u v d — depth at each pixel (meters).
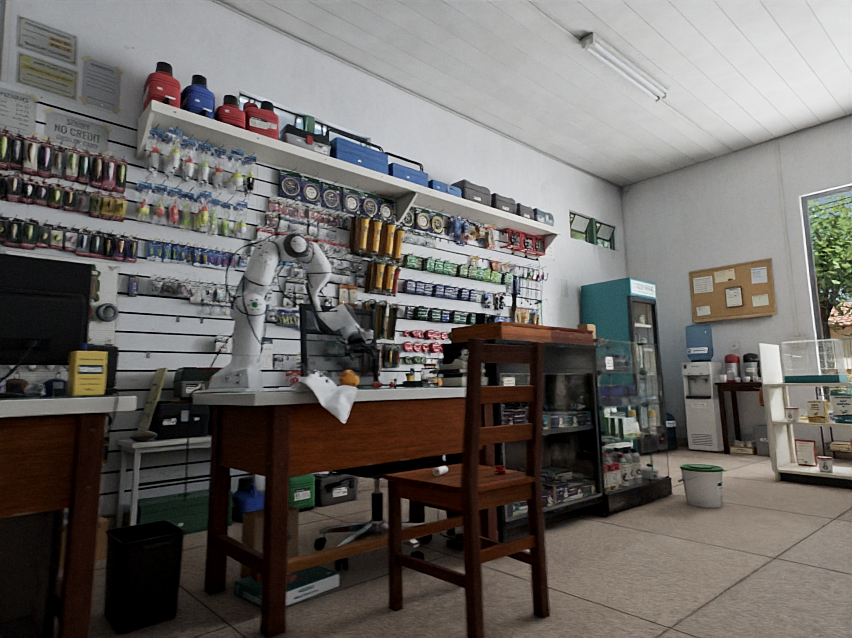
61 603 1.396
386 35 4.043
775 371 4.476
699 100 5.095
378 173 4.033
